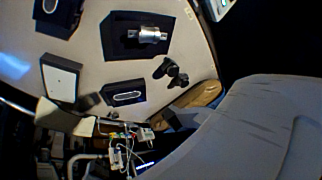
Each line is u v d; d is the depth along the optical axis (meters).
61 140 0.636
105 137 1.743
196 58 0.277
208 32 0.242
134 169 0.317
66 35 0.110
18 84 0.084
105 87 0.219
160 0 0.133
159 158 1.087
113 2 0.111
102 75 0.208
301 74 1.099
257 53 2.110
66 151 0.898
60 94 0.161
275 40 1.556
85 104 0.253
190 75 0.330
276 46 1.643
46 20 0.059
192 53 0.257
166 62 0.238
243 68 1.795
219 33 1.154
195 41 0.228
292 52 1.224
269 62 2.364
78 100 0.211
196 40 0.227
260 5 0.834
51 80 0.127
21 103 0.394
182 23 0.181
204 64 0.312
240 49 1.621
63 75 0.137
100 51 0.166
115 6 0.117
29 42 0.067
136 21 0.127
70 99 0.186
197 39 0.225
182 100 0.387
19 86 0.089
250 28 1.228
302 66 0.973
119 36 0.135
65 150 0.894
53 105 0.152
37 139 0.696
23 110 0.070
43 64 0.098
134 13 0.117
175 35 0.199
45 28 0.077
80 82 0.189
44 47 0.096
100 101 0.270
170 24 0.148
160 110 0.458
